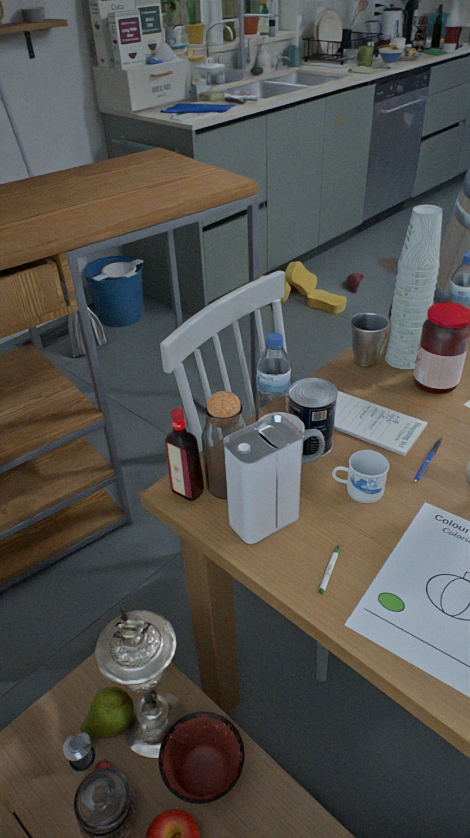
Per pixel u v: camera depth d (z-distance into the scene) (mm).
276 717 1460
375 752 1388
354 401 1199
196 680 1542
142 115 2611
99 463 1831
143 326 3005
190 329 1260
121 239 1444
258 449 854
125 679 823
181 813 856
